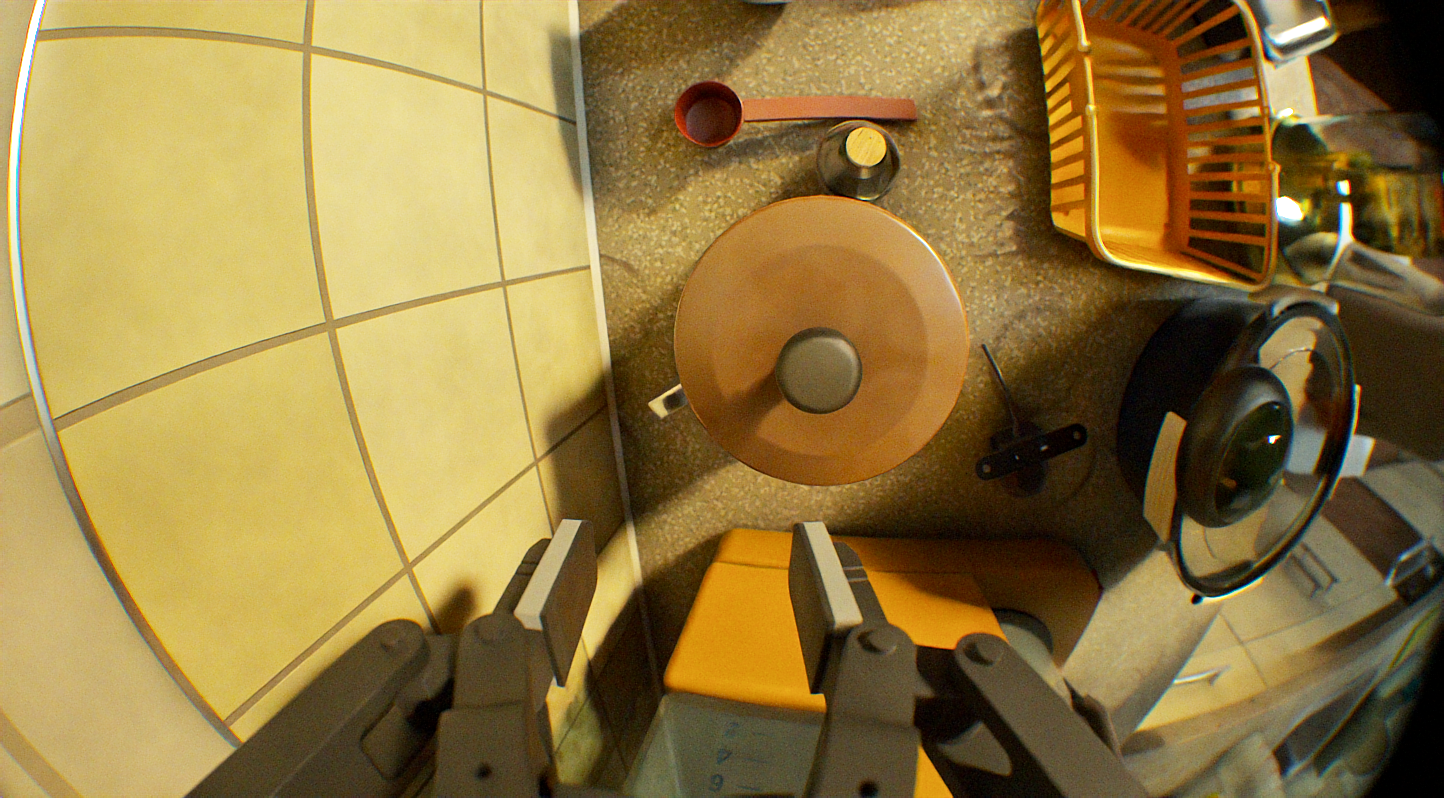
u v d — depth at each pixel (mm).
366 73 124
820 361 125
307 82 102
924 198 229
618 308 313
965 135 208
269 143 95
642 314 309
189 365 81
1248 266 148
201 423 85
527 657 66
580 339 293
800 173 248
